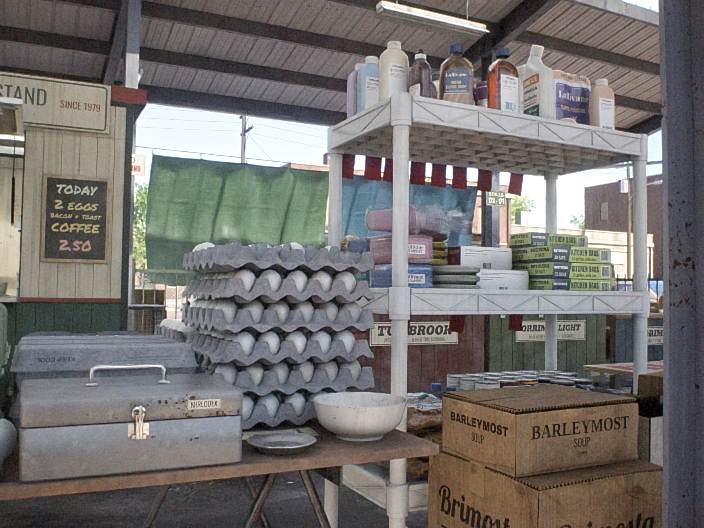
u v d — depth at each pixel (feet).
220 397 2.942
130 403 2.772
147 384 3.094
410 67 5.723
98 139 15.483
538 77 5.723
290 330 3.795
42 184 14.920
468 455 4.254
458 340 19.867
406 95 5.004
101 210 15.416
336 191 6.057
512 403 4.080
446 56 34.691
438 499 4.559
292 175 28.297
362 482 5.320
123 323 15.580
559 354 21.603
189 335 4.488
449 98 5.549
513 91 5.627
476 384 6.091
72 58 32.102
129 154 15.761
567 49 33.966
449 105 5.176
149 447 2.800
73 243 15.123
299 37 31.272
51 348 3.458
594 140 5.869
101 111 15.460
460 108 5.236
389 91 5.427
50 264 14.942
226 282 3.786
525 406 3.962
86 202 15.274
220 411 2.940
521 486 3.805
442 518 4.509
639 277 6.111
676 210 3.577
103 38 30.579
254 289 3.715
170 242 26.602
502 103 5.563
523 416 3.874
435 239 6.067
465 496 4.276
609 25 32.832
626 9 30.927
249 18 30.071
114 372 3.568
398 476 4.898
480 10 30.884
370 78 5.816
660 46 3.611
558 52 33.904
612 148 5.948
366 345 4.008
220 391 2.947
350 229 30.124
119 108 15.714
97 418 2.712
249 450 3.224
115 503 9.855
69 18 28.881
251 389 3.682
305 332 3.989
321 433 3.644
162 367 3.144
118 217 15.631
